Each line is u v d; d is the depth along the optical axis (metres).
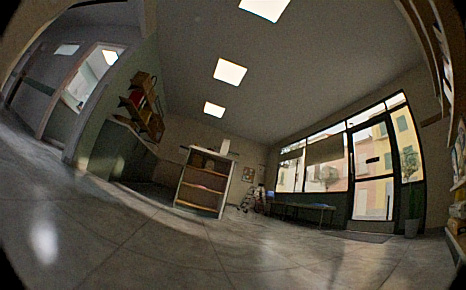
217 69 2.778
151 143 3.538
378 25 0.934
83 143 1.243
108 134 1.624
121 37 1.670
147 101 2.583
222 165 2.382
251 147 5.853
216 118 4.897
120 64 1.566
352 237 1.285
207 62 2.676
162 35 2.087
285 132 4.697
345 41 1.473
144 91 2.246
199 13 1.656
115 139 1.651
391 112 1.624
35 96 0.753
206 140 5.334
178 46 2.343
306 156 3.692
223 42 2.164
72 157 1.044
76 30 1.282
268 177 5.380
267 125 4.564
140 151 2.545
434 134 0.727
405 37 0.757
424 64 0.770
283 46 1.986
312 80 2.463
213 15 1.680
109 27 1.622
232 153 5.516
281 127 4.464
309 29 1.554
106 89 1.444
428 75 0.740
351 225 1.810
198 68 2.876
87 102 1.258
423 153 0.911
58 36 1.021
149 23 1.630
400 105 1.419
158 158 4.360
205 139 5.332
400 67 1.235
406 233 0.687
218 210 1.968
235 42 2.126
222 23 1.806
